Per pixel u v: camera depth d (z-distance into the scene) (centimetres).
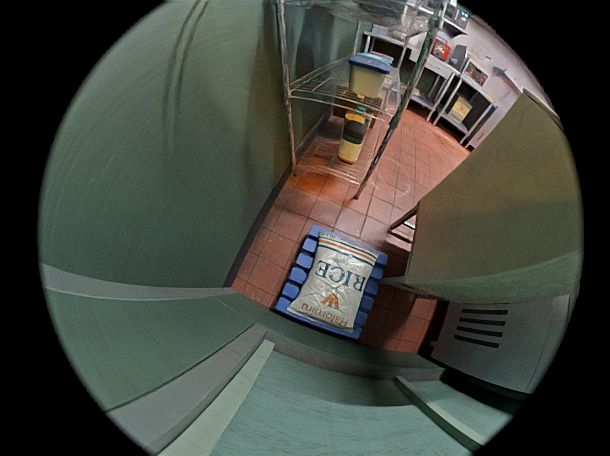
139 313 14.4
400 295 73.3
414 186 94.5
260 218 79.5
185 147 24.1
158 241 25.8
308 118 77.8
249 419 12.0
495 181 16.9
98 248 9.6
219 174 39.3
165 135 17.8
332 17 25.1
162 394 5.2
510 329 15.3
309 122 82.0
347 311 56.8
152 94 9.6
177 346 15.4
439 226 38.2
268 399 19.4
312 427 13.8
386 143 47.3
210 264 50.7
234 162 43.1
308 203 88.2
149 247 23.3
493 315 27.3
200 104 21.0
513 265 10.2
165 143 18.7
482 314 33.6
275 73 34.0
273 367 32.9
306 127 81.9
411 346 63.6
